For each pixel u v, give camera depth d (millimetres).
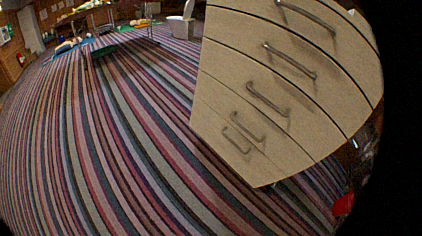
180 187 533
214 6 281
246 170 438
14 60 1295
